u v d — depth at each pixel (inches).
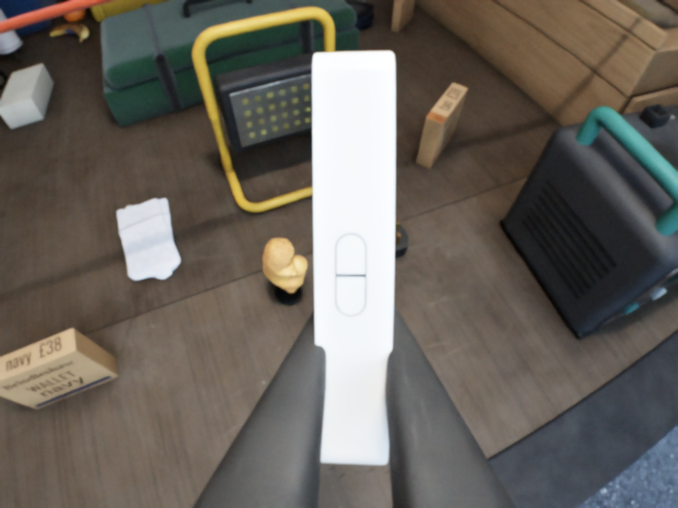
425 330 20.48
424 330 20.48
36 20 8.86
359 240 4.85
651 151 13.47
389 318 4.97
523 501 16.02
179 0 31.71
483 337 20.26
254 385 18.77
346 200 4.81
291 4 30.56
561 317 20.89
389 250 4.85
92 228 23.98
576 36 25.77
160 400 18.20
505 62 33.63
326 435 5.27
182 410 17.98
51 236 23.60
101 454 16.63
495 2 31.74
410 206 25.20
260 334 20.25
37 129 29.88
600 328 20.49
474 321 20.77
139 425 17.49
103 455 16.61
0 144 28.96
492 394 18.58
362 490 16.21
